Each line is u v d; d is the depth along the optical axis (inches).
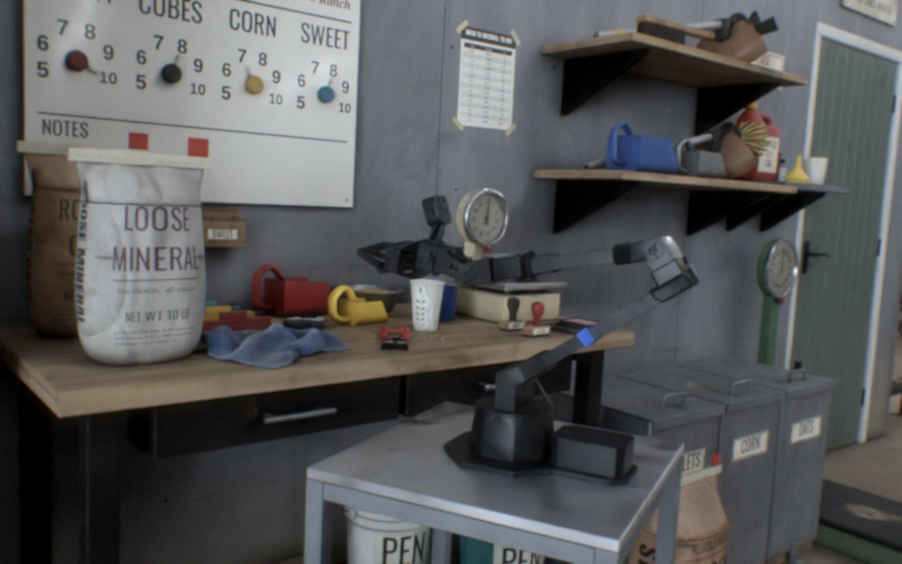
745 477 98.87
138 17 66.99
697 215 118.91
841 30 143.08
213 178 72.63
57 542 68.33
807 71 137.58
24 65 62.11
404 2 84.30
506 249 97.60
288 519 82.48
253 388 51.74
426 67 87.03
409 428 55.16
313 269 81.03
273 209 77.50
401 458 48.81
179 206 55.98
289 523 82.61
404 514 43.77
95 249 49.48
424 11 86.03
